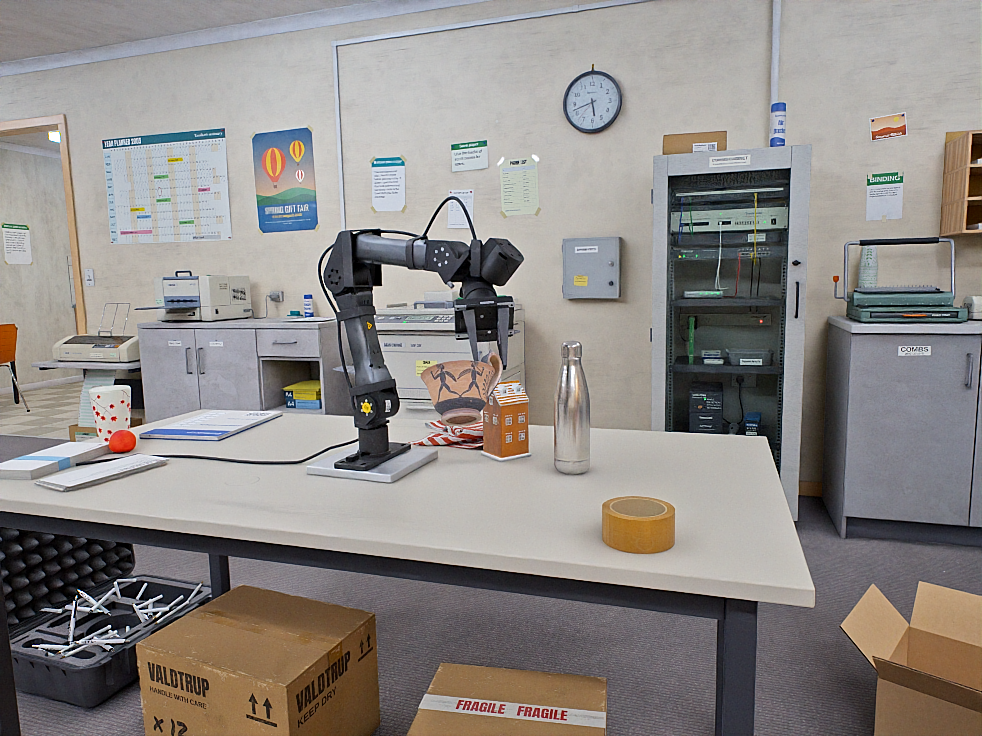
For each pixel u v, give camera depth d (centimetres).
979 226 276.8
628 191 346.6
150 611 201.7
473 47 361.8
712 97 328.7
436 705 139.9
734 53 323.2
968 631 173.1
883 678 157.3
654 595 93.1
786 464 287.0
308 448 154.3
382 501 116.3
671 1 328.8
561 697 141.8
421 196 381.9
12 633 192.8
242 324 366.0
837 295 323.0
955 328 256.4
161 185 435.5
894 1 300.7
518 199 364.7
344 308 134.0
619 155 345.7
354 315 132.8
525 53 353.7
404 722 171.7
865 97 308.9
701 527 101.3
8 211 715.2
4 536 195.3
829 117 314.4
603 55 341.8
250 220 418.8
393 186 386.1
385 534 101.2
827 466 318.4
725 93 326.7
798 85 316.6
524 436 142.4
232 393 374.0
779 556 90.4
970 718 146.6
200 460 145.9
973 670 171.5
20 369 731.0
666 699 178.7
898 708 156.2
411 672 193.4
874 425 271.5
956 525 273.3
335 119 392.2
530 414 378.6
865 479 275.2
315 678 146.7
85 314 470.1
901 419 268.3
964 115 298.2
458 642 208.8
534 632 213.7
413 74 374.1
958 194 283.9
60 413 599.9
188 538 117.7
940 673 176.6
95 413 158.2
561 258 361.8
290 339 357.8
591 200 353.0
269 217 413.9
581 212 355.4
